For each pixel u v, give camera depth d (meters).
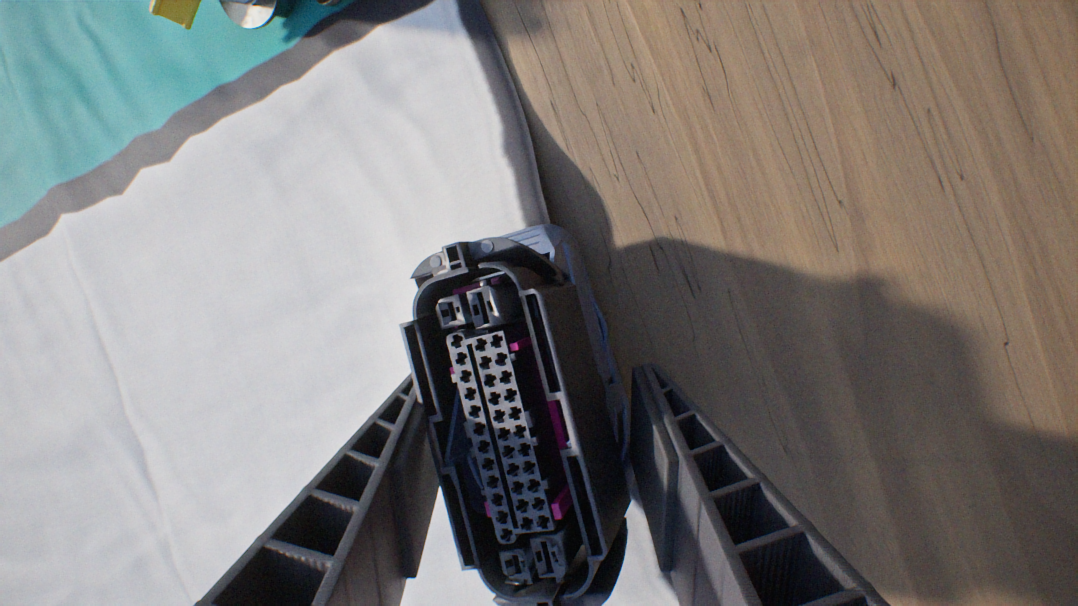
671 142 0.126
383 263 0.152
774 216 0.120
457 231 0.138
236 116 0.162
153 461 0.192
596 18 0.130
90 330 0.197
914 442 0.115
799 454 0.123
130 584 0.202
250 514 0.178
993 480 0.111
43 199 0.199
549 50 0.134
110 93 0.185
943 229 0.110
